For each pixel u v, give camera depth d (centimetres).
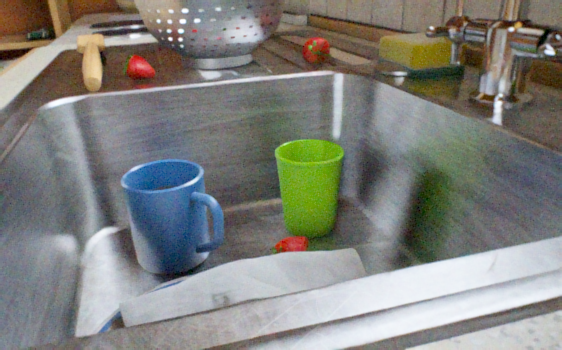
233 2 55.8
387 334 15.2
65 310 40.0
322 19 98.5
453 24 43.5
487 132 35.7
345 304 16.9
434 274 18.3
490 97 39.0
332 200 50.2
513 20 39.3
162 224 43.8
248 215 57.2
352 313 16.4
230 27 57.8
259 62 66.1
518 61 37.4
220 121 55.0
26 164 38.2
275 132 57.2
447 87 45.9
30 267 33.8
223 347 15.1
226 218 56.7
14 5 179.6
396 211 49.9
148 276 46.4
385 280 18.1
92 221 53.5
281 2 61.5
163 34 60.1
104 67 69.9
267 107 55.9
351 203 58.8
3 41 163.1
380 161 52.4
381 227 52.7
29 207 36.6
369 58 63.4
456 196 39.9
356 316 16.2
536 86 45.5
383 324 15.6
